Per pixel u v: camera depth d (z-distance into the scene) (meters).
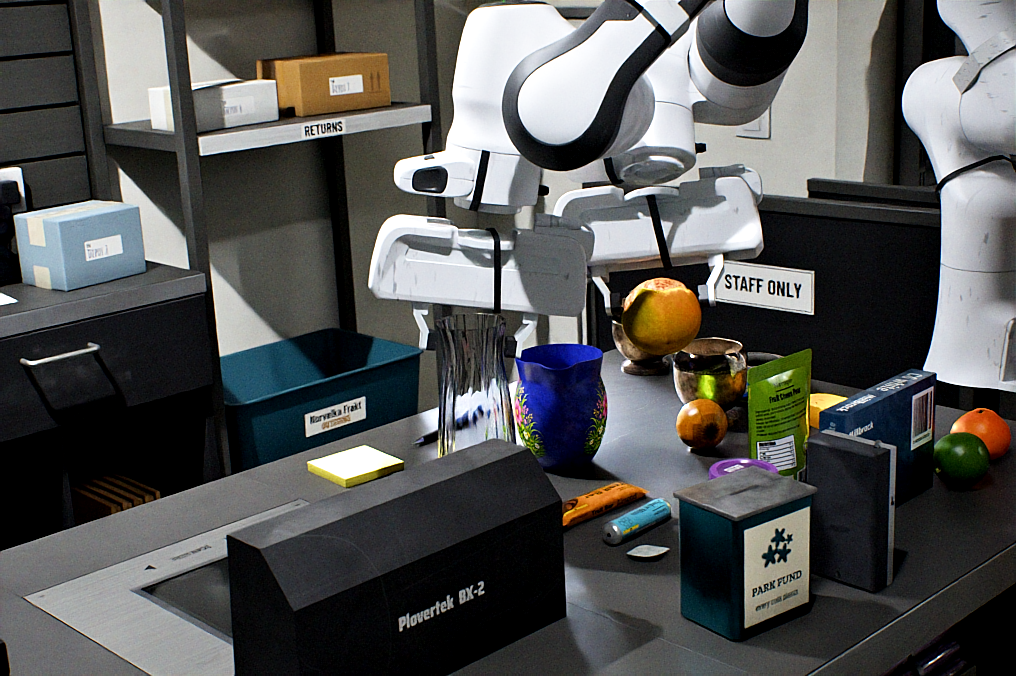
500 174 1.272
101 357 2.589
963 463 1.415
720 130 3.130
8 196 2.771
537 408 1.509
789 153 3.015
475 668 1.130
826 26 2.884
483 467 1.160
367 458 1.582
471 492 1.140
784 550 1.158
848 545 1.230
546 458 1.530
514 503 1.155
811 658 1.120
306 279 3.401
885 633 1.168
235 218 3.235
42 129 2.860
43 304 2.519
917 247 2.743
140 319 2.632
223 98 2.772
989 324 1.737
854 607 1.201
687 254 1.359
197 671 1.147
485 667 1.131
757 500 1.147
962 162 1.739
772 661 1.118
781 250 2.946
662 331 1.341
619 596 1.242
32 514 2.738
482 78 1.256
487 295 1.325
